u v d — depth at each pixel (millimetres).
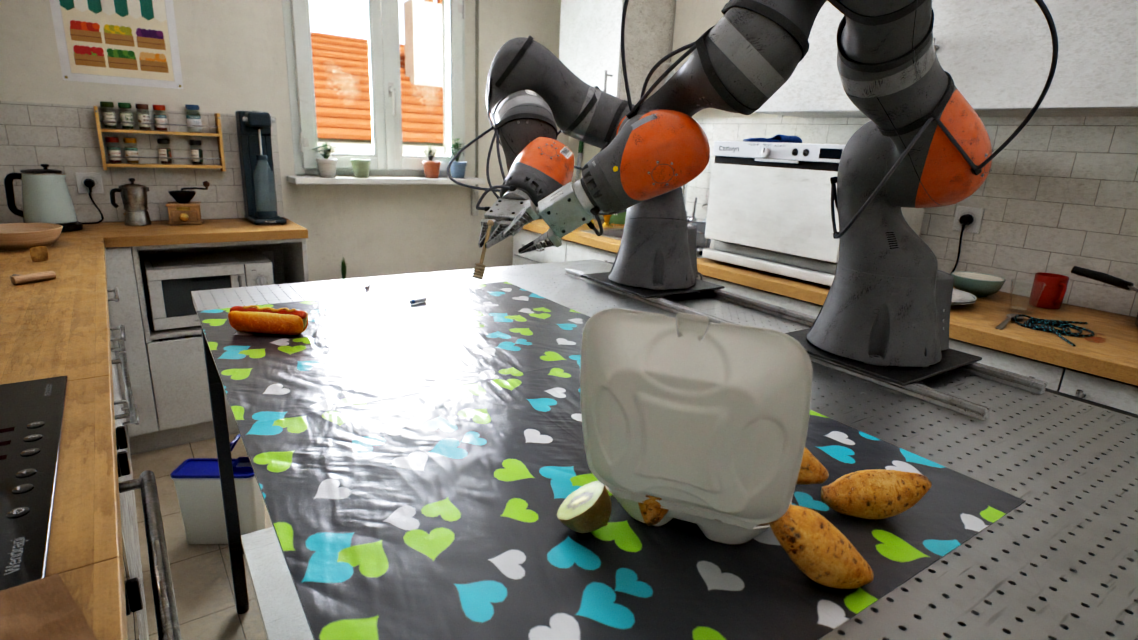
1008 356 1536
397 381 1008
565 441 833
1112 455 870
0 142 2343
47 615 521
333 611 518
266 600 1474
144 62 2541
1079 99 1565
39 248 1811
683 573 585
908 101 962
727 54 886
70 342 1173
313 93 2903
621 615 529
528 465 766
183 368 2513
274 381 984
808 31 902
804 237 1992
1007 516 708
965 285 1932
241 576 1705
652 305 1574
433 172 3228
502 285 1708
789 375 482
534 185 1233
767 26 863
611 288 1704
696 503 552
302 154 2945
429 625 508
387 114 3110
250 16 2718
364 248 3267
